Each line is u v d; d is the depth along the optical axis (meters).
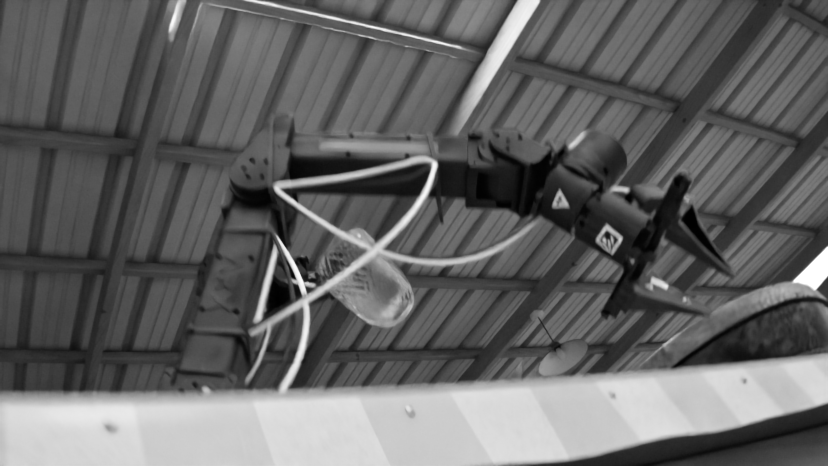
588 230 0.719
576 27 2.915
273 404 0.374
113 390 3.809
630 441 0.455
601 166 0.751
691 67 3.316
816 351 0.884
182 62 2.461
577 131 3.400
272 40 2.519
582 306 4.702
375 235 3.546
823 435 0.697
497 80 2.774
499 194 0.772
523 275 4.184
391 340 4.249
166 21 2.324
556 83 3.126
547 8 2.800
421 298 4.081
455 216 3.588
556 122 3.307
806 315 0.903
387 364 4.443
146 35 2.371
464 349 4.603
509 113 3.176
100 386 3.691
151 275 3.123
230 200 0.712
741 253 4.930
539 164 0.743
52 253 2.903
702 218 4.279
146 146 2.471
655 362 0.907
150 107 2.427
